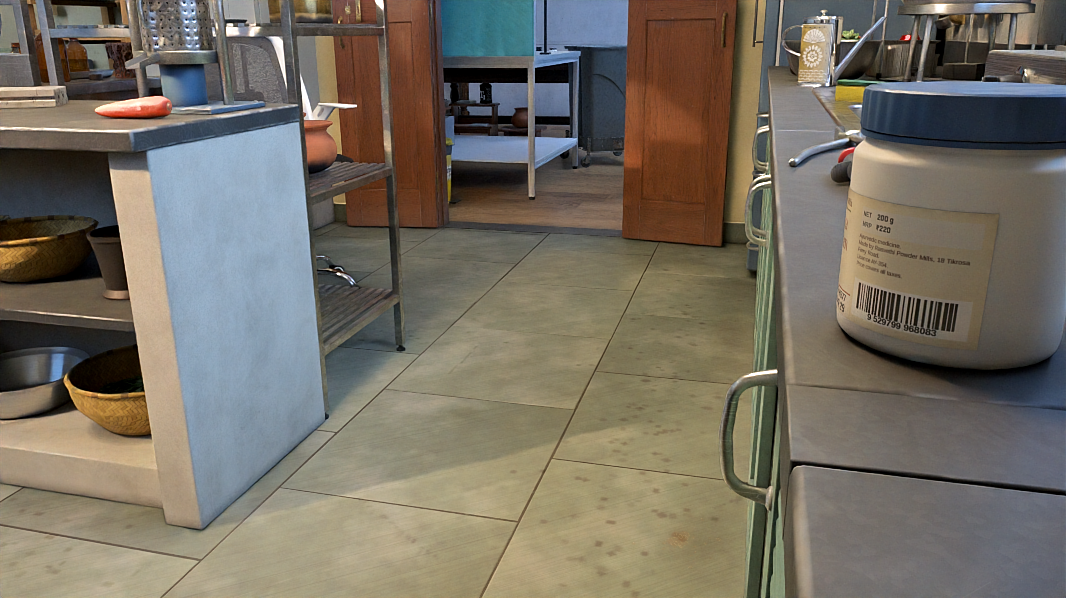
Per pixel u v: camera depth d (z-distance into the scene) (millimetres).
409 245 4046
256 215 1833
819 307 399
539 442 2094
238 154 1754
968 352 317
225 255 1735
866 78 2282
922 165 308
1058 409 292
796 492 241
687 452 2040
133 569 1607
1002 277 307
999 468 251
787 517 250
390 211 2559
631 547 1665
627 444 2081
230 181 1734
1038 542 215
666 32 3772
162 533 1723
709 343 2748
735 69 3811
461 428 2171
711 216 3925
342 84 4204
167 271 1566
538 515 1777
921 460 256
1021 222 300
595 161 6618
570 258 3792
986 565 206
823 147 895
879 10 3028
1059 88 318
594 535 1705
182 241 1601
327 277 3521
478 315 3037
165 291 1572
